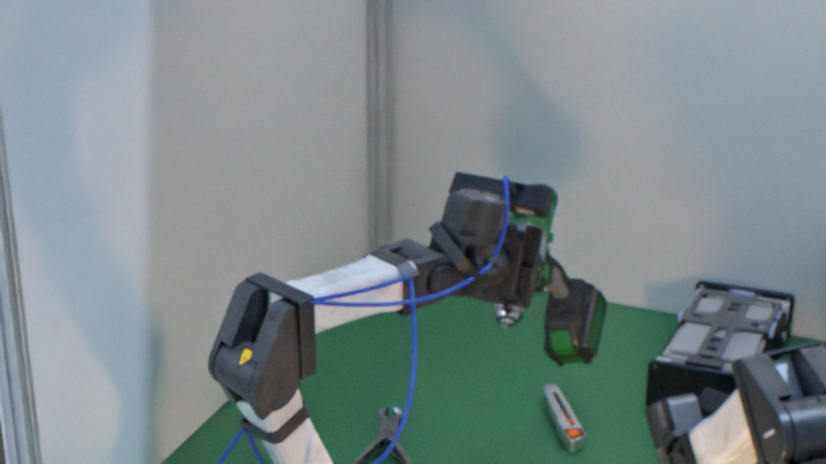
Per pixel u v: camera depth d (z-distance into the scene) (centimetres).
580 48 289.1
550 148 299.8
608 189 298.2
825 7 267.5
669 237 296.9
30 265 231.8
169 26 248.4
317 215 301.7
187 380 274.9
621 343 295.7
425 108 307.6
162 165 254.8
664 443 220.0
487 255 225.6
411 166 314.2
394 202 319.3
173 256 263.1
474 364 292.9
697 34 278.8
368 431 277.6
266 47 273.7
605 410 278.5
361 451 272.9
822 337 292.0
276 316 205.9
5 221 220.7
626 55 285.9
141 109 246.8
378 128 310.6
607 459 266.9
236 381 209.9
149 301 259.9
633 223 298.8
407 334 302.7
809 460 191.6
